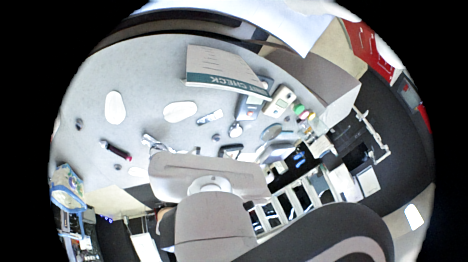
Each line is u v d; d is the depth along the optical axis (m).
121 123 0.128
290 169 3.582
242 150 0.504
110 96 0.064
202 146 0.358
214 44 0.099
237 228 0.082
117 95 0.076
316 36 0.132
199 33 0.309
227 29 0.295
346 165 1.604
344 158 1.619
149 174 0.105
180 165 0.146
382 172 1.033
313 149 2.156
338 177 1.892
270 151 0.568
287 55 0.547
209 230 0.072
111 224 1.744
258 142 0.498
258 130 0.412
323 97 0.451
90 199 0.729
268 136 0.469
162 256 2.458
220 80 0.082
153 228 2.816
